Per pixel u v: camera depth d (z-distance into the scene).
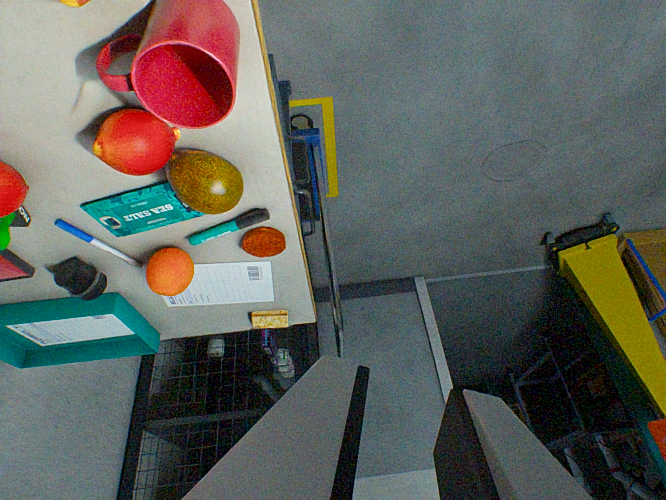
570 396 3.384
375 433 2.109
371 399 2.210
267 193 0.577
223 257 0.691
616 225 2.246
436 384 2.244
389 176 1.861
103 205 0.544
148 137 0.413
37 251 0.625
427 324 2.439
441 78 1.476
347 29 1.294
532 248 2.516
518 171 1.927
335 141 1.661
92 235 0.609
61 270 0.634
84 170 0.507
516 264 2.658
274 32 1.277
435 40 1.356
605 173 2.009
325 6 1.230
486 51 1.408
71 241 0.615
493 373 4.695
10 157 0.479
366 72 1.424
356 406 0.051
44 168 0.498
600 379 4.163
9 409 0.898
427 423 2.127
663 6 1.344
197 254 0.676
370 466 2.020
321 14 1.248
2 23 0.362
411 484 1.967
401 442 2.079
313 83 1.437
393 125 1.626
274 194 0.580
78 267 0.625
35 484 0.947
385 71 1.429
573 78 1.536
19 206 0.483
